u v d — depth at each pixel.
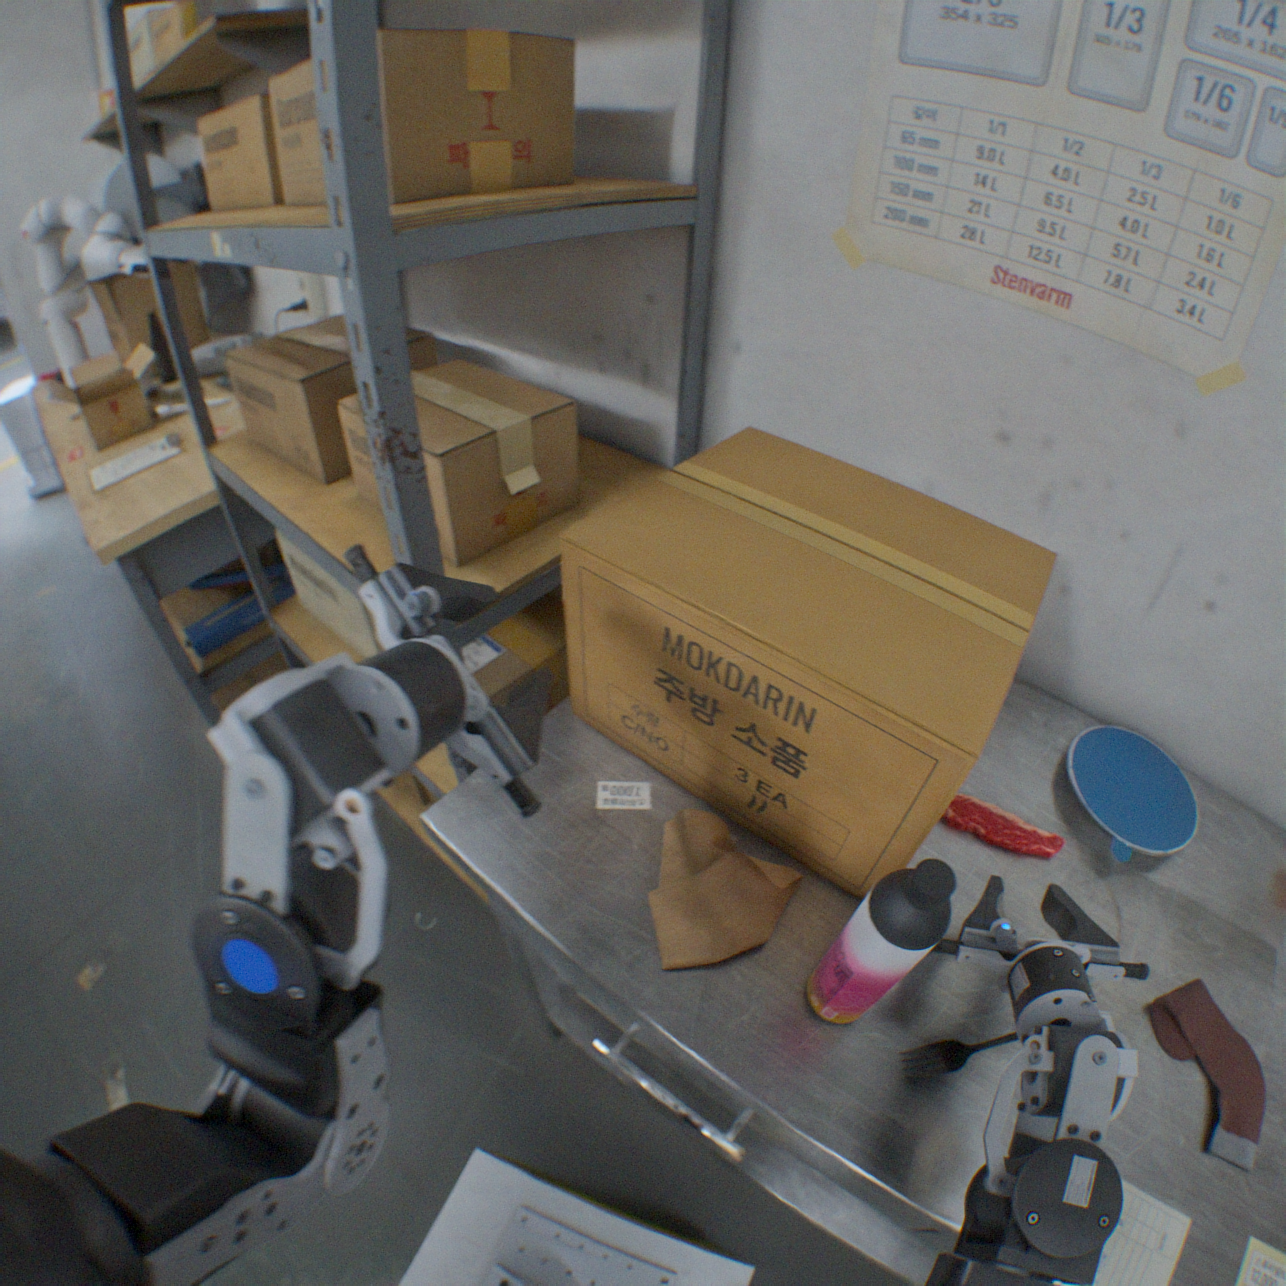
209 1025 0.237
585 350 0.939
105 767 1.501
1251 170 0.329
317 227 0.411
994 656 0.438
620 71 0.638
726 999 0.464
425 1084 1.051
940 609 0.475
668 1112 0.880
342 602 1.094
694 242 0.675
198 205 1.422
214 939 0.213
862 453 0.744
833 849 0.515
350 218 0.376
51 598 2.039
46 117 1.660
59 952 1.092
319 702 0.234
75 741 1.552
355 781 0.230
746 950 0.495
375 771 0.241
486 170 0.519
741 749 0.522
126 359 1.563
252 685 1.615
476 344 1.093
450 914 1.329
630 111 0.666
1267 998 0.422
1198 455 0.489
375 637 1.093
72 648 1.841
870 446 0.733
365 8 0.290
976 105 0.449
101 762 1.512
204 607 1.443
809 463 0.642
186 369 0.900
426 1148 0.959
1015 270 0.519
